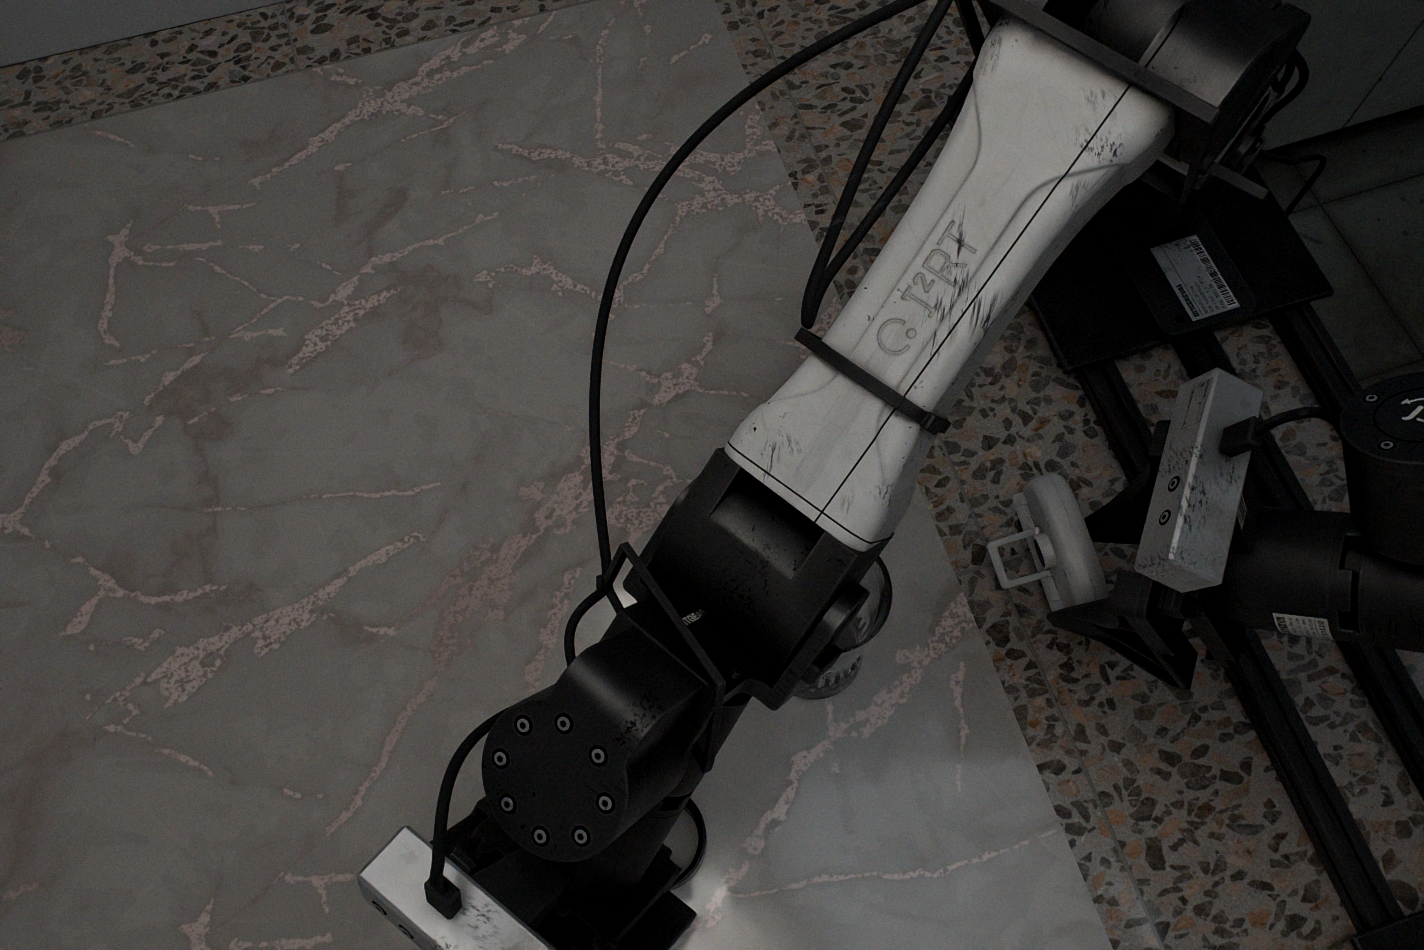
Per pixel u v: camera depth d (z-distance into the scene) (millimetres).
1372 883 599
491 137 832
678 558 420
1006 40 359
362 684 666
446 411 740
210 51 871
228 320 770
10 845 631
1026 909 612
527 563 696
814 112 840
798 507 399
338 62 865
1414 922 584
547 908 416
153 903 618
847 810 634
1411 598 448
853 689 662
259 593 690
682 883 601
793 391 399
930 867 621
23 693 666
